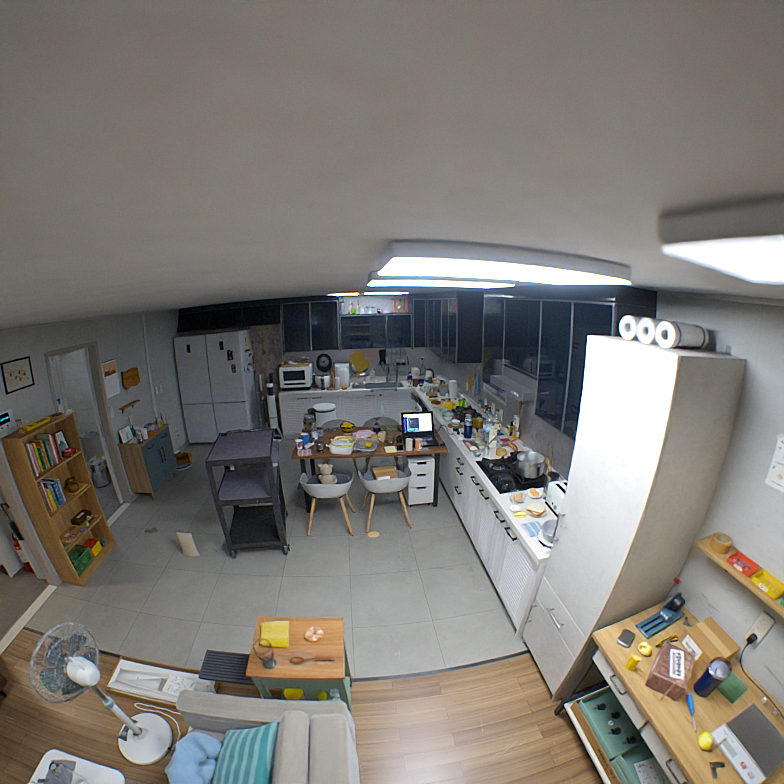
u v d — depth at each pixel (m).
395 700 1.590
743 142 0.125
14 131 0.098
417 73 0.146
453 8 0.090
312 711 1.098
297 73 0.139
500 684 1.642
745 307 0.920
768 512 0.809
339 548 3.130
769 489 0.819
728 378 0.953
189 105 0.148
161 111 0.145
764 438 0.862
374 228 0.621
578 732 1.107
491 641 2.005
